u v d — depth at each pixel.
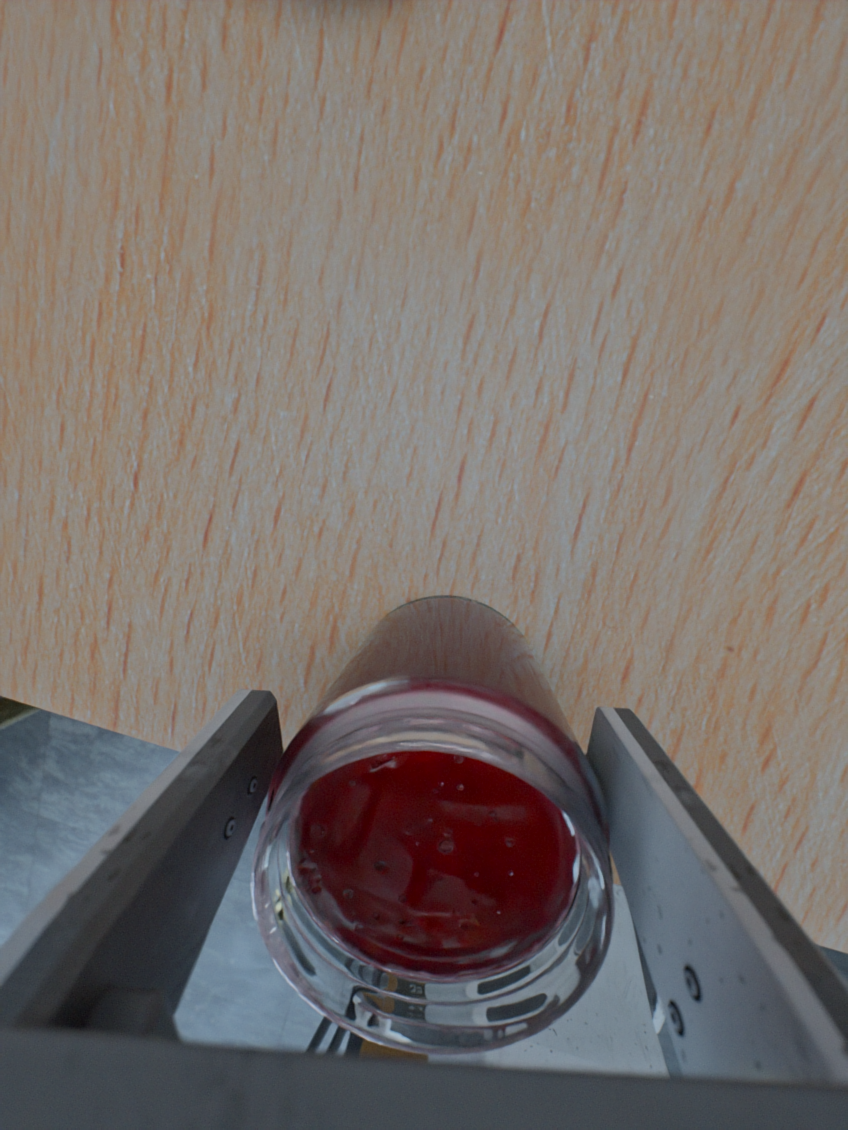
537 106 0.134
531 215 0.139
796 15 0.125
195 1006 1.129
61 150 0.147
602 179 0.135
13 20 0.142
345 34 0.135
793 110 0.129
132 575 0.169
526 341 0.145
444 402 0.150
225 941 1.088
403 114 0.137
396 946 0.087
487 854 0.083
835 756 0.158
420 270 0.144
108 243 0.151
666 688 0.159
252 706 0.085
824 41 0.125
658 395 0.144
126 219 0.149
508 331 0.145
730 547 0.149
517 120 0.135
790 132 0.129
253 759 0.081
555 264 0.140
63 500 0.167
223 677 0.173
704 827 0.060
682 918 0.057
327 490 0.158
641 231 0.137
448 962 0.086
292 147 0.141
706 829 0.059
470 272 0.143
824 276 0.135
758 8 0.125
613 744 0.082
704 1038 0.052
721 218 0.134
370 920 0.087
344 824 0.084
